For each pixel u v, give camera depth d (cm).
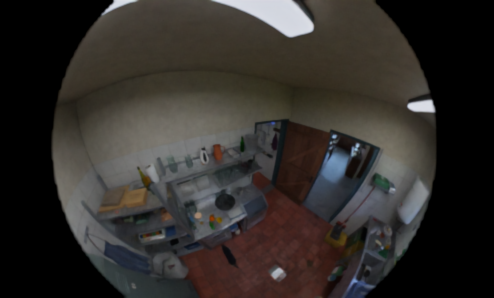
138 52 25.9
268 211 222.7
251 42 42.9
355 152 283.1
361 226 89.1
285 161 241.0
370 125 88.1
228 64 81.4
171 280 38.2
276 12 13.7
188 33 28.2
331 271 61.1
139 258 42.2
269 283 75.3
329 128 151.9
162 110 84.5
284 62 68.8
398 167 46.8
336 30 16.4
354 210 113.7
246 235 168.3
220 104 120.3
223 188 172.5
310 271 78.9
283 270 94.6
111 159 58.0
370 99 78.3
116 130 57.5
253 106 149.6
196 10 15.5
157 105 79.6
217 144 125.5
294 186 231.5
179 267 69.1
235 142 153.5
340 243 101.2
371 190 87.1
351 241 87.8
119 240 34.2
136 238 59.6
